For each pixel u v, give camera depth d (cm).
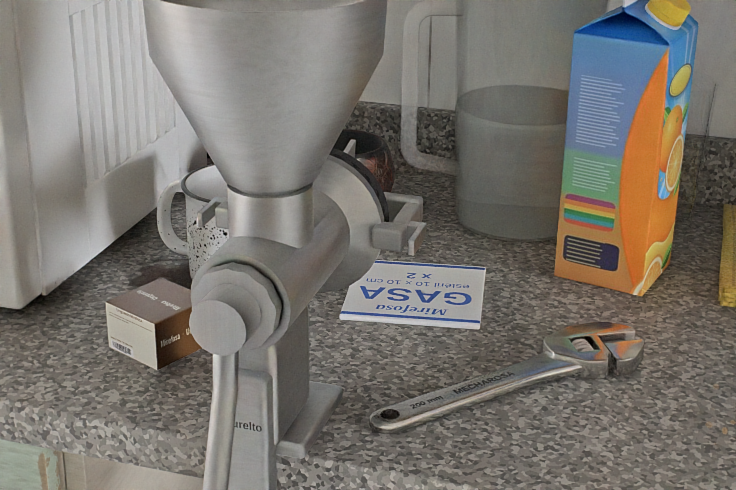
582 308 89.0
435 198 108.8
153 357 79.7
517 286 92.3
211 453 64.9
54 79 84.5
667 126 86.5
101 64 90.7
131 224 98.7
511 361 81.6
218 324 62.9
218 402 64.6
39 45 82.1
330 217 72.0
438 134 112.6
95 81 90.1
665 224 91.8
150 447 74.0
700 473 69.8
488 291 91.4
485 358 82.0
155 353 79.4
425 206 107.0
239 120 61.2
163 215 93.3
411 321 86.1
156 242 99.1
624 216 88.9
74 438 75.5
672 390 78.4
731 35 103.5
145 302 81.3
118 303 81.1
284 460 71.3
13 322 86.0
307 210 67.2
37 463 82.7
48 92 84.0
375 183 75.5
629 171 87.5
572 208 90.9
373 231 73.6
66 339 83.8
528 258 97.0
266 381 67.3
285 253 66.2
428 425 74.2
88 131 90.0
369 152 101.8
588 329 82.8
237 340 62.9
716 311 88.8
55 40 84.0
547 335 85.1
